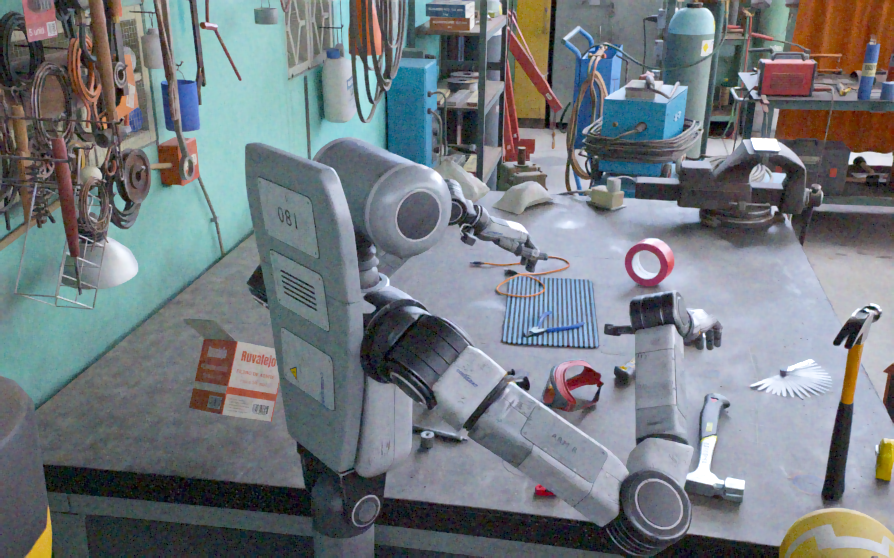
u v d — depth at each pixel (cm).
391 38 368.5
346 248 125.8
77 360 210.2
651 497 124.7
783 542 138.6
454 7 493.4
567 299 246.3
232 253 278.0
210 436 181.9
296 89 335.5
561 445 126.2
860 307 495.2
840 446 161.7
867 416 192.4
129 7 223.0
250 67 293.4
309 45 348.4
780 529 157.2
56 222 198.7
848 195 586.9
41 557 99.2
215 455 175.6
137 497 172.3
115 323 224.5
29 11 159.8
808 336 227.6
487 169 545.1
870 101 556.5
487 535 162.2
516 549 177.7
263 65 303.7
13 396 98.1
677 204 312.2
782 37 852.4
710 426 182.3
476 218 187.8
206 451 176.9
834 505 163.9
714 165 413.9
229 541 188.8
